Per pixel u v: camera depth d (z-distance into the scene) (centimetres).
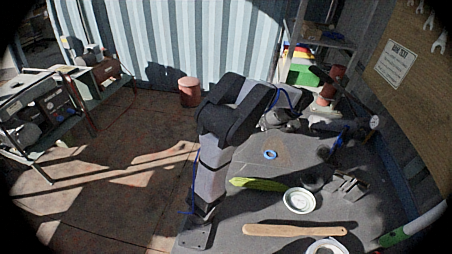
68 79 155.0
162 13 202.0
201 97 268.2
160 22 211.0
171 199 147.4
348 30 147.9
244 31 204.1
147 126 213.1
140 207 139.8
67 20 220.0
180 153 185.4
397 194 64.2
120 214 133.7
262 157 75.8
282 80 130.1
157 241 121.5
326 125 86.0
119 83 228.9
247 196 62.0
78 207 133.6
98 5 202.7
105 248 113.4
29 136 127.3
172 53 233.6
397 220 56.1
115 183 154.0
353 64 114.9
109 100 248.5
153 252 115.5
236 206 59.0
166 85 269.6
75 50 248.5
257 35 208.3
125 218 131.8
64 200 136.3
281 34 190.2
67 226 120.7
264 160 74.6
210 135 36.5
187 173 167.9
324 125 86.1
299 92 46.3
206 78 254.8
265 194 63.0
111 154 177.9
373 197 63.4
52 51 387.6
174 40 223.6
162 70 256.1
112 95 258.4
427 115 56.6
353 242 50.9
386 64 82.4
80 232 119.1
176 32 218.0
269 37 204.5
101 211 133.7
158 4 197.6
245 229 50.2
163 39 223.8
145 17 207.6
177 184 158.5
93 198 141.1
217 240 50.5
